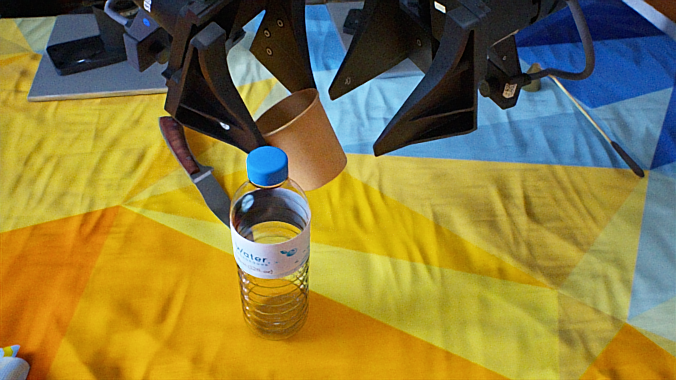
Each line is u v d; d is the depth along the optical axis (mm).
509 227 556
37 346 438
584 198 592
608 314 484
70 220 537
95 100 685
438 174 611
